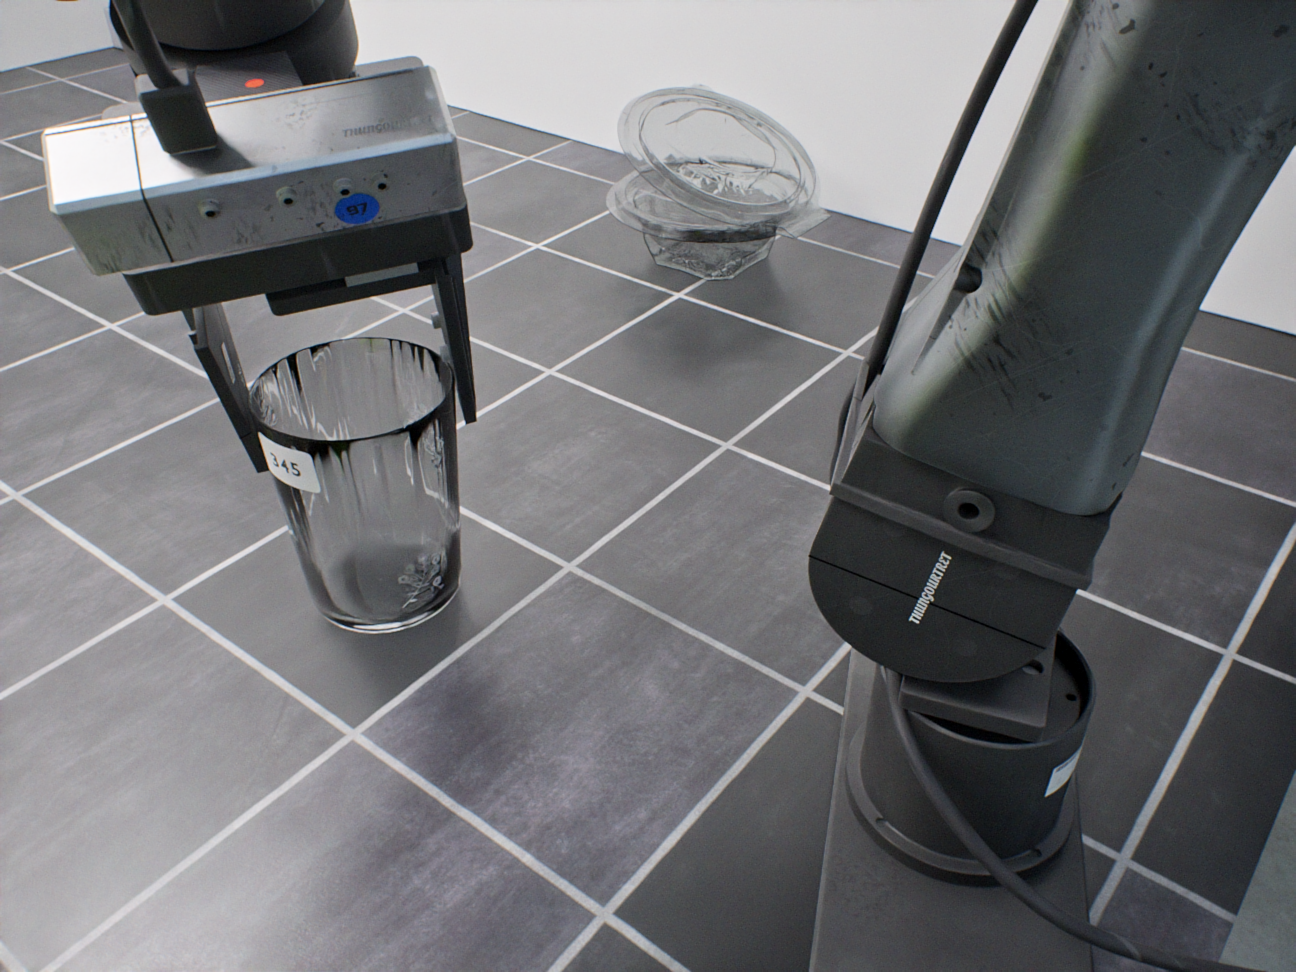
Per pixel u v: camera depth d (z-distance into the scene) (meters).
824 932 0.320
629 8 0.798
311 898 0.342
